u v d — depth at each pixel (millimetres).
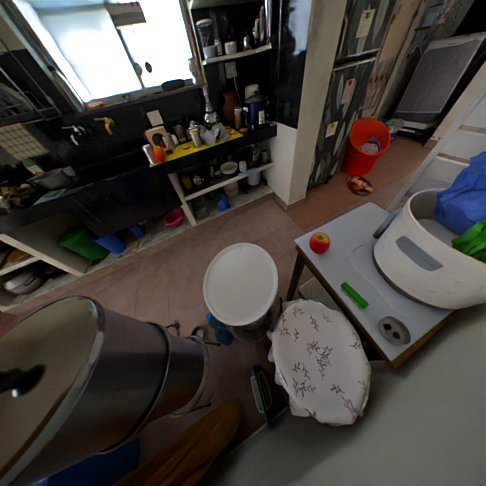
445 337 391
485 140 636
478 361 263
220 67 1341
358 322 428
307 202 1771
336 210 1616
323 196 1799
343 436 311
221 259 562
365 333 415
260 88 1560
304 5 766
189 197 1419
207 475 598
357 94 1270
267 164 1595
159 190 1224
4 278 1264
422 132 2217
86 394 231
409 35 1959
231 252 577
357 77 1174
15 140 953
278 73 1098
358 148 1830
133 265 1533
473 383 234
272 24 994
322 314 422
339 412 302
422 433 217
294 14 831
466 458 165
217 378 875
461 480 153
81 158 1303
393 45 1946
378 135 1883
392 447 227
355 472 229
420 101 2118
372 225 637
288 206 1654
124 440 365
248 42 1217
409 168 1907
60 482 461
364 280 498
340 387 330
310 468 293
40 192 1077
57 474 465
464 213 370
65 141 1203
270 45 1079
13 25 878
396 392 326
